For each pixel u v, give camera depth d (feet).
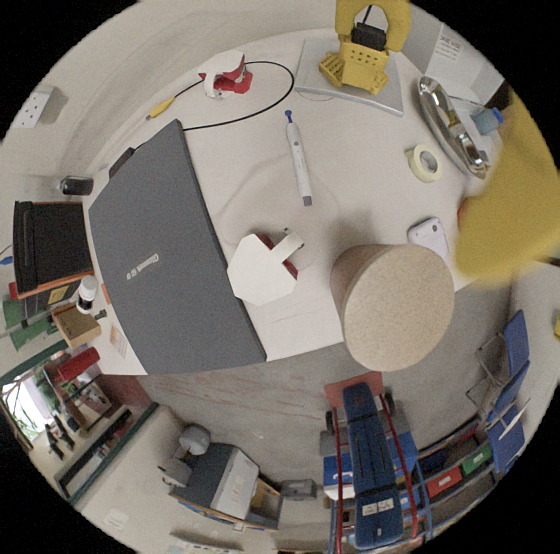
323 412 3.769
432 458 2.988
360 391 3.135
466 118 0.665
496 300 2.406
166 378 4.428
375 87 0.466
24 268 0.386
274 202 0.761
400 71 0.440
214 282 0.817
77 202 0.918
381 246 0.423
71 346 0.827
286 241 0.612
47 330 1.821
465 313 2.707
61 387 4.397
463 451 2.351
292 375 3.644
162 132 0.698
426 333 0.350
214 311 0.850
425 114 0.469
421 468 2.938
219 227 0.822
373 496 0.966
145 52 0.314
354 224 0.725
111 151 0.834
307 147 0.685
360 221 0.718
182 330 0.913
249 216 0.790
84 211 0.984
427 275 0.326
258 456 4.727
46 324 1.665
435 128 0.464
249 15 0.292
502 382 1.858
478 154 0.397
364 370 3.366
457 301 2.715
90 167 0.896
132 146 0.803
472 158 0.453
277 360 3.617
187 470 2.998
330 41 0.433
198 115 0.712
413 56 0.366
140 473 2.278
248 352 0.868
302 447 4.241
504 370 2.124
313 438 4.064
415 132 0.558
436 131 0.472
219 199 0.795
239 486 3.412
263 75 0.610
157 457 3.215
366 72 0.346
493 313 2.480
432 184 0.607
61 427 2.434
